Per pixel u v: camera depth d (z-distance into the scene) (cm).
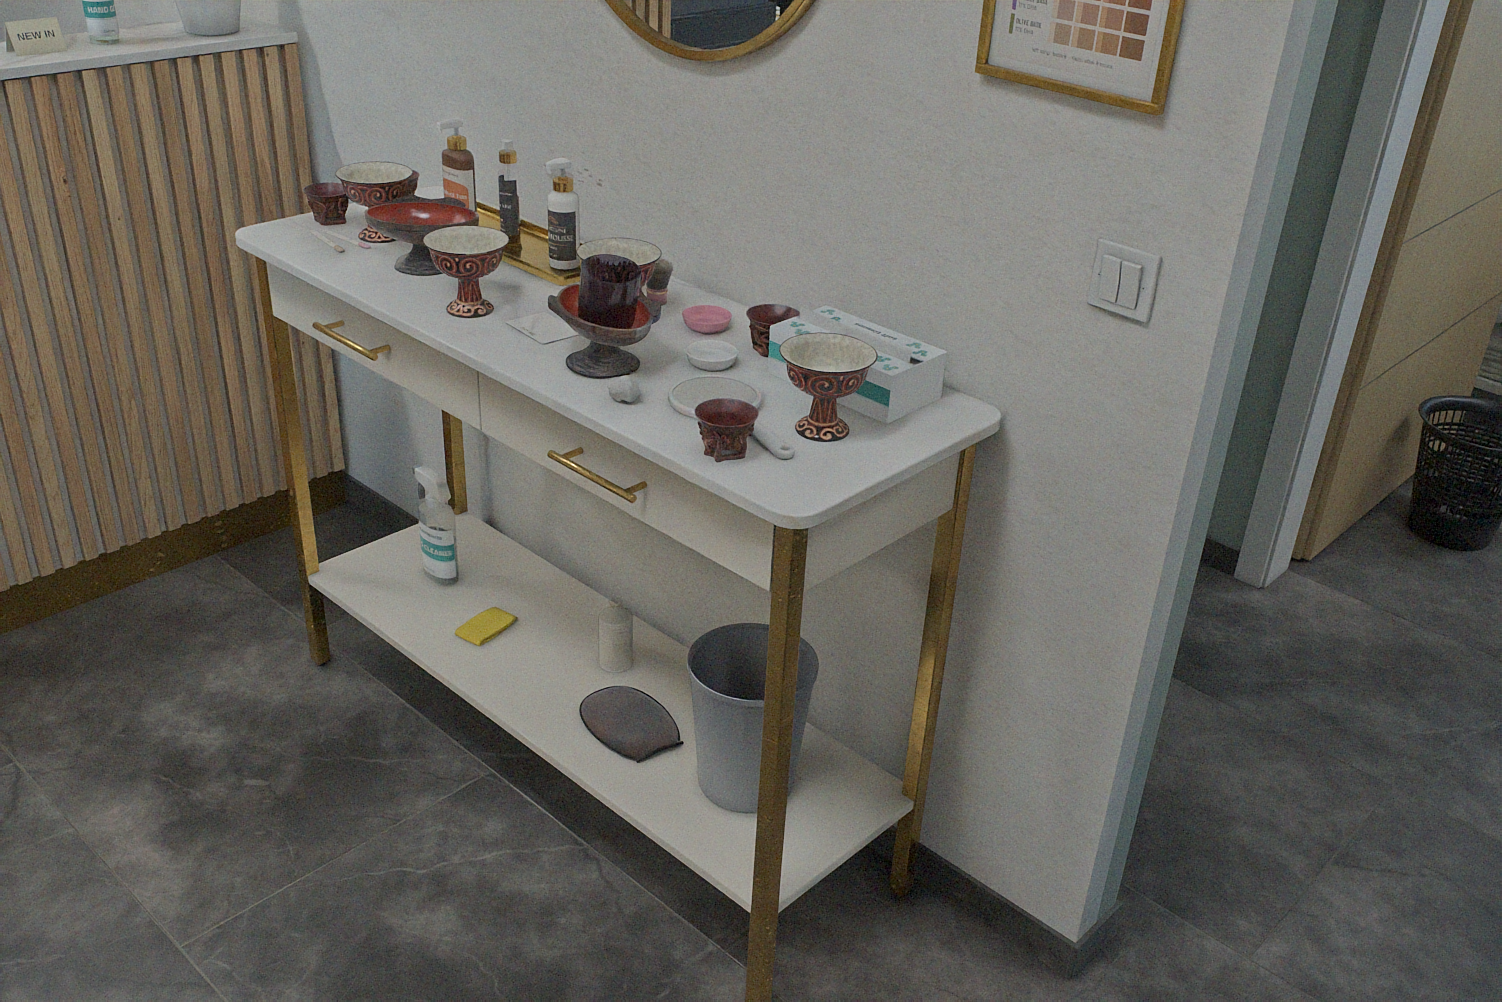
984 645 208.6
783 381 193.5
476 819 243.4
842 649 231.2
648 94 218.3
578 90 229.4
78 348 272.3
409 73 260.5
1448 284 331.1
